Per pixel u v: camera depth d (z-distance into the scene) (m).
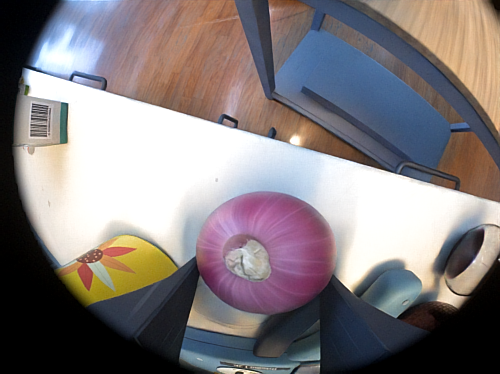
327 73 0.773
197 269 0.082
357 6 0.155
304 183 0.124
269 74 0.626
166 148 0.127
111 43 1.067
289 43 1.030
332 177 0.124
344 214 0.123
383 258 0.122
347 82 0.770
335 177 0.124
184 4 1.053
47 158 0.132
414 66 0.186
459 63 0.142
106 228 0.128
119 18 1.070
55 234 0.132
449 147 0.995
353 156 1.014
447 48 0.142
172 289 0.054
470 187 0.982
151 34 1.056
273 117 1.027
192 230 0.126
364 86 0.768
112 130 0.129
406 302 0.084
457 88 0.159
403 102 0.762
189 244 0.126
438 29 0.143
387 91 0.765
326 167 0.124
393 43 0.176
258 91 1.031
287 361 0.086
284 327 0.091
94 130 0.130
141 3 1.066
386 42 0.183
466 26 0.141
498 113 0.139
